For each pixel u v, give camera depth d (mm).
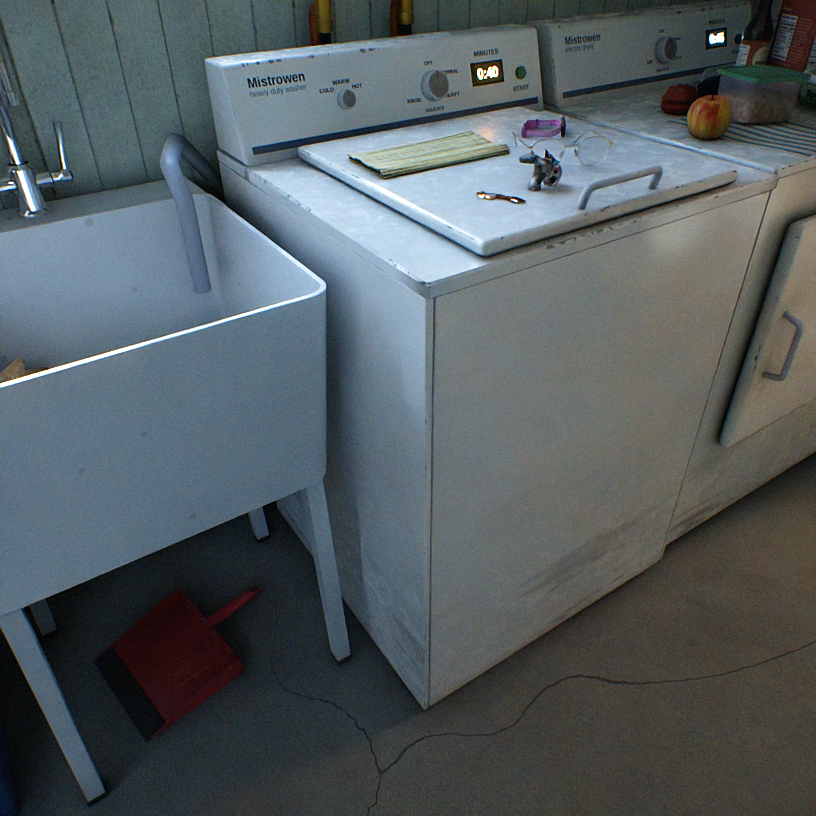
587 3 1653
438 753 1283
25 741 1310
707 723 1325
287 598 1575
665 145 1239
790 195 1192
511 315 905
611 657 1443
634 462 1306
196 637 1489
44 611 1457
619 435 1223
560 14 1626
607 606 1547
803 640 1471
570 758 1273
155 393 854
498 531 1155
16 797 1208
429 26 1458
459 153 1094
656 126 1344
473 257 855
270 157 1181
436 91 1290
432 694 1315
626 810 1199
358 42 1271
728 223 1083
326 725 1330
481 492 1070
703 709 1348
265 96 1151
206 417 918
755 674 1407
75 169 1220
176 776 1254
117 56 1171
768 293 1298
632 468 1313
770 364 1407
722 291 1175
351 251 930
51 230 1136
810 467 1919
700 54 1661
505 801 1213
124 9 1143
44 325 1195
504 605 1299
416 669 1284
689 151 1208
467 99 1354
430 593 1135
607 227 931
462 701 1367
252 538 1725
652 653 1449
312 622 1521
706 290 1145
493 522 1132
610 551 1445
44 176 1140
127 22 1155
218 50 1253
